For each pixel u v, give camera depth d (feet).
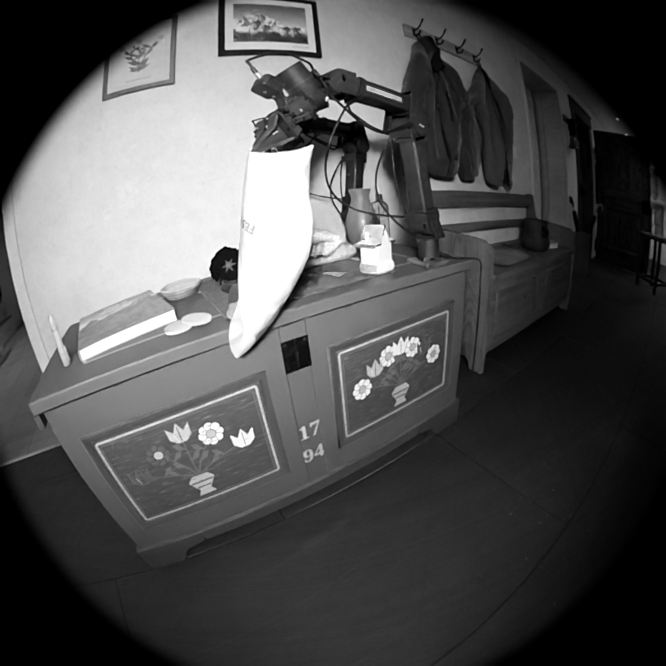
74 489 2.903
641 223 8.360
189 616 1.771
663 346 4.400
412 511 2.775
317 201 3.910
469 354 4.760
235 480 2.392
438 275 2.757
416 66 3.293
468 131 4.405
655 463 2.257
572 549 1.894
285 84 1.505
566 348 4.996
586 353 4.743
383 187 4.346
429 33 3.562
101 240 2.668
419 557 2.305
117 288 2.949
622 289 7.682
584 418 3.375
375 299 2.546
